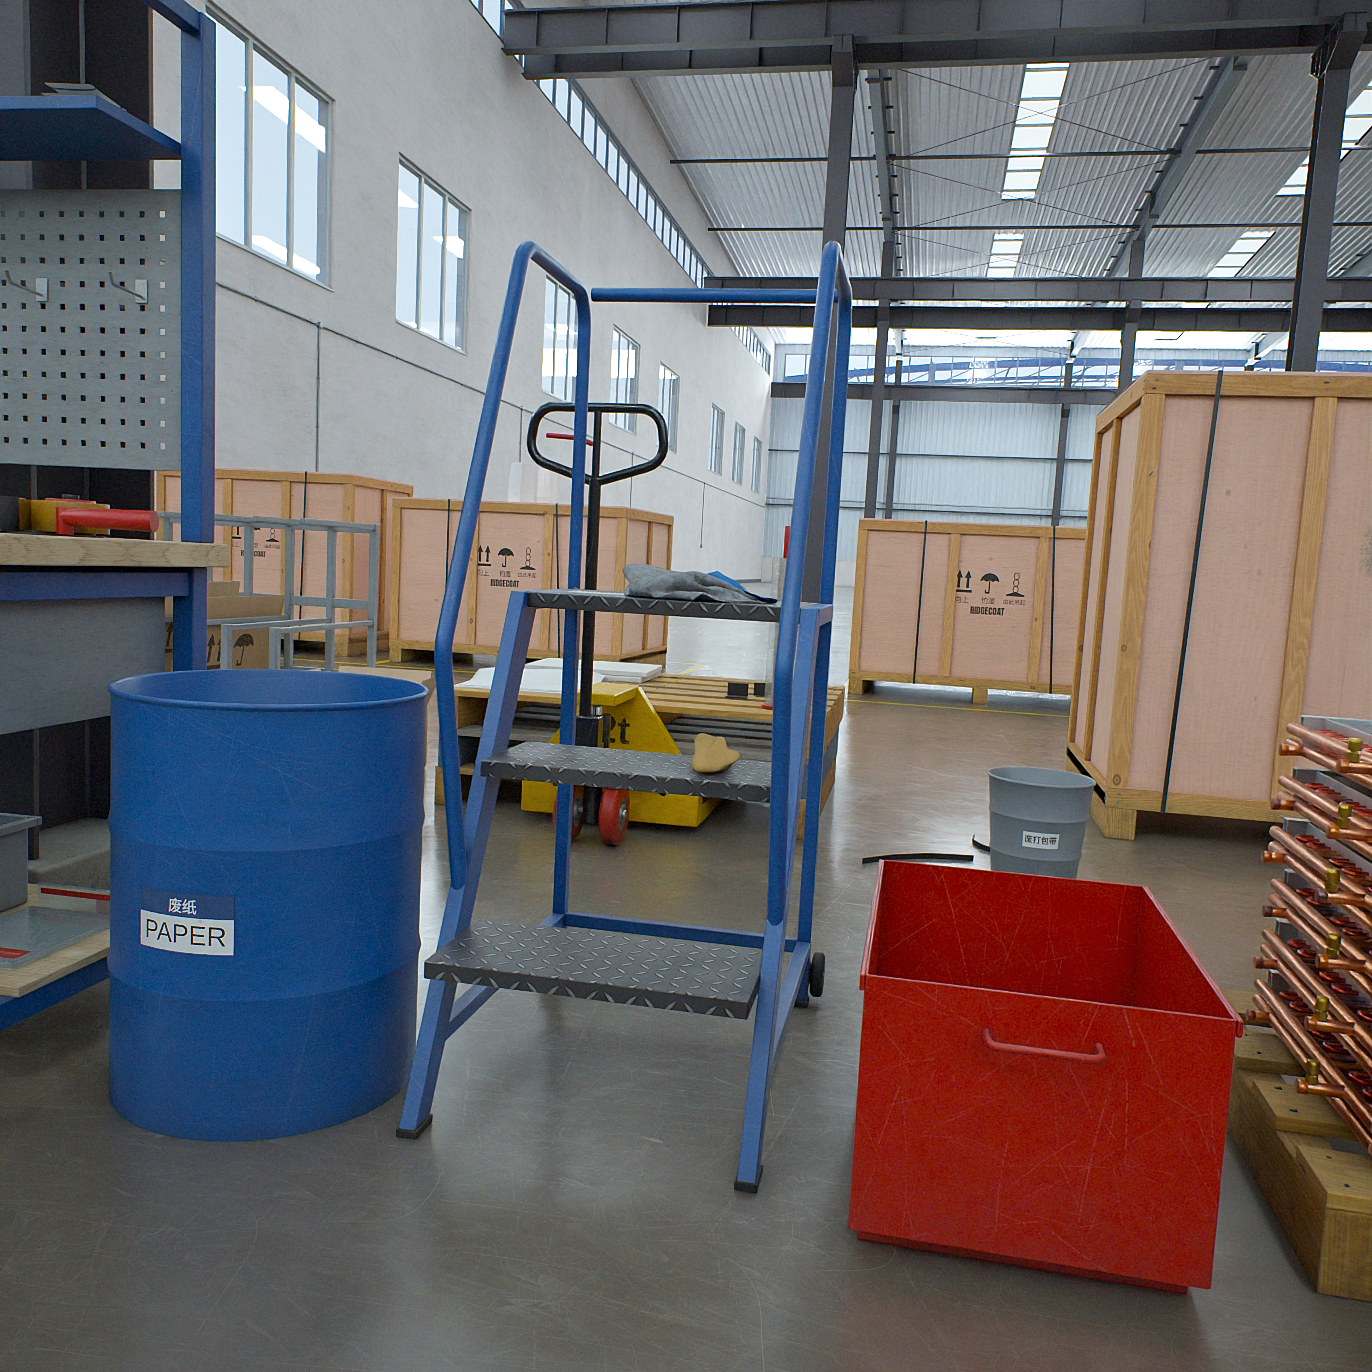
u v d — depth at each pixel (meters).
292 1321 1.236
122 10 2.595
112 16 2.601
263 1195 1.467
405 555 8.170
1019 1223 1.344
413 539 8.144
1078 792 2.985
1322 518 3.555
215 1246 1.359
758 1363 1.207
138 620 1.921
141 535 2.709
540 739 3.637
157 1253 1.341
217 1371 1.158
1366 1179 1.404
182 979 1.571
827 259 1.705
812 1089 1.841
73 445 2.039
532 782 3.559
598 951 1.682
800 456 1.615
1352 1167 1.431
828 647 2.108
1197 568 3.657
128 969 1.614
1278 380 3.541
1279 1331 1.309
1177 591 3.675
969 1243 1.358
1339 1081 1.508
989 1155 1.343
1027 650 7.439
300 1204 1.451
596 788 3.312
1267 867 3.486
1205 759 3.705
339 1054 1.642
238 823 1.547
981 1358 1.234
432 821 3.503
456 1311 1.264
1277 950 1.791
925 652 7.590
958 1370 1.214
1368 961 1.466
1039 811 2.986
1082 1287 1.367
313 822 1.579
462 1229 1.415
